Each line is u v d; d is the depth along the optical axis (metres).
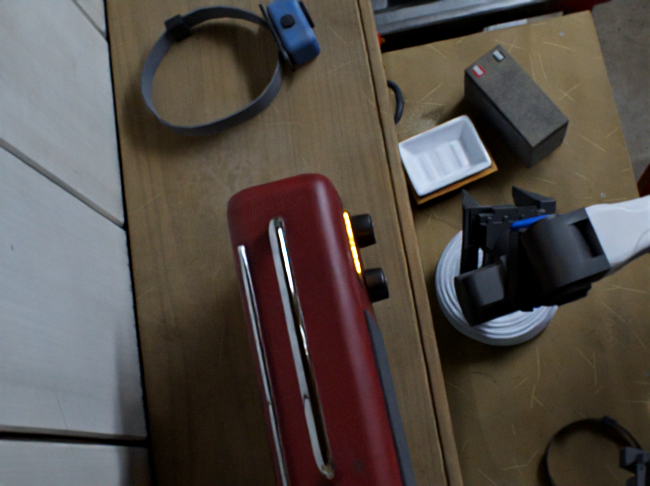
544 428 1.203
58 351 0.632
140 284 0.808
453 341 1.249
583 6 1.362
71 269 0.684
